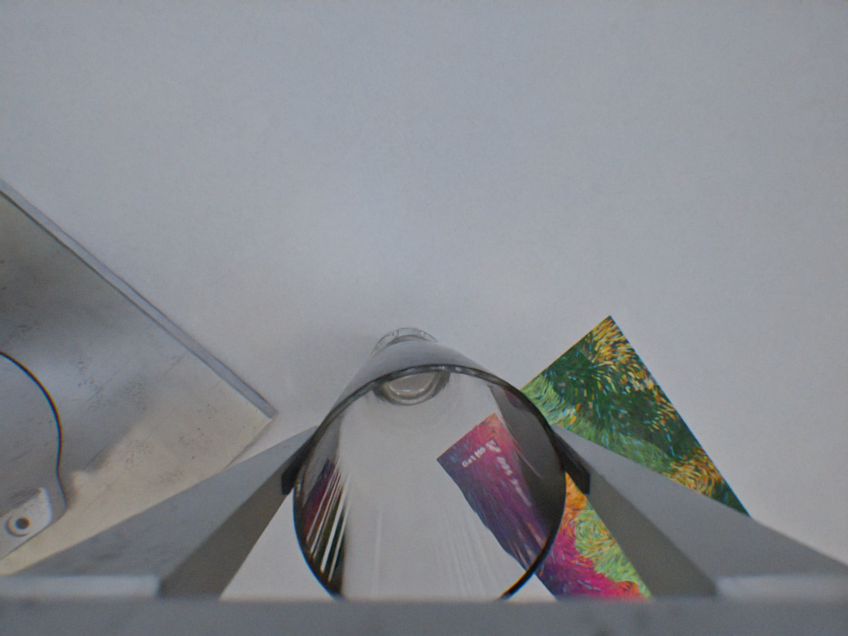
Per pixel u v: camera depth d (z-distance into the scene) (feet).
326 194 0.842
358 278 0.867
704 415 1.027
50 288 0.737
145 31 0.766
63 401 0.758
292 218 0.836
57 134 0.760
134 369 0.771
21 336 0.737
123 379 0.770
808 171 1.007
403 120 0.851
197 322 0.827
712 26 0.934
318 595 0.919
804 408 1.071
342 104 0.830
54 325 0.744
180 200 0.802
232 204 0.816
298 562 0.905
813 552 0.173
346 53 0.822
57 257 0.734
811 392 1.070
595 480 0.267
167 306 0.816
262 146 0.815
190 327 0.826
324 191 0.840
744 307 1.015
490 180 0.890
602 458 0.288
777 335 1.038
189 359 0.784
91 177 0.775
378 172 0.853
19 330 0.736
